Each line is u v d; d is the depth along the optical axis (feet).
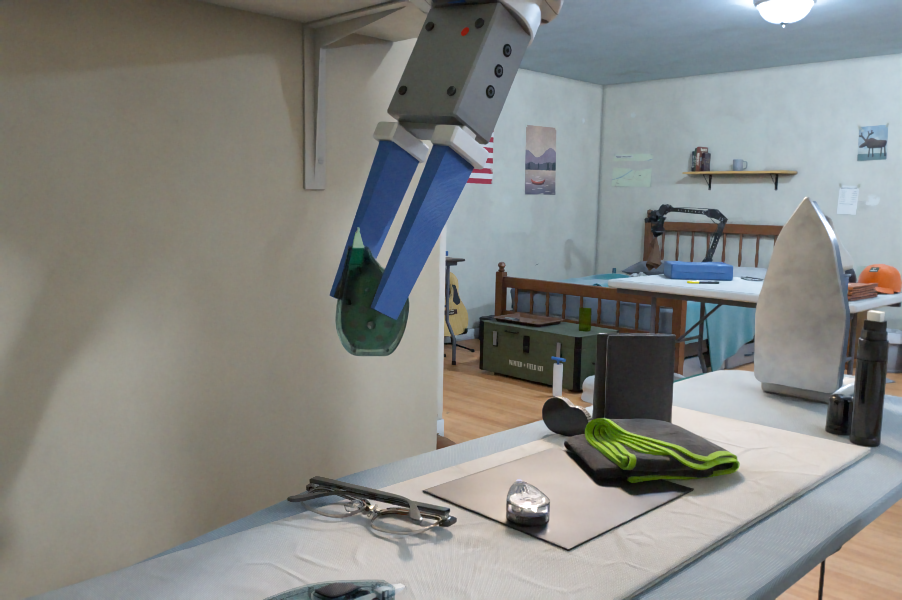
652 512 2.081
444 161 1.487
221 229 2.285
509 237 22.045
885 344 2.688
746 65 20.501
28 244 1.928
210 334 2.294
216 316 2.302
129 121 2.068
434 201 1.497
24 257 1.925
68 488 2.055
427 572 1.718
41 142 1.925
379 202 1.591
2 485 1.943
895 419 3.103
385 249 2.726
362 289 1.519
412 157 1.633
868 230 19.270
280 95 2.375
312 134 2.459
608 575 1.713
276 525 1.953
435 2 1.561
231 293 2.328
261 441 2.454
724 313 17.121
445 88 1.519
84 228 2.016
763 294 3.433
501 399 14.823
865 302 10.890
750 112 21.150
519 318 17.440
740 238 21.397
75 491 2.069
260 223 2.372
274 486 2.505
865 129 19.152
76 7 1.949
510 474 2.334
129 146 2.075
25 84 1.887
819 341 3.281
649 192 23.513
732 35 16.977
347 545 1.844
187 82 2.168
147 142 2.107
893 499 2.317
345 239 2.601
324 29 2.388
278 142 2.387
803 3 13.478
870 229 19.236
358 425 2.722
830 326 3.244
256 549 1.812
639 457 2.274
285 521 1.979
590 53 19.293
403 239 1.477
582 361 15.364
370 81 2.606
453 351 17.838
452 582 1.675
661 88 22.981
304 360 2.536
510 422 13.278
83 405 2.061
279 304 2.448
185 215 2.203
